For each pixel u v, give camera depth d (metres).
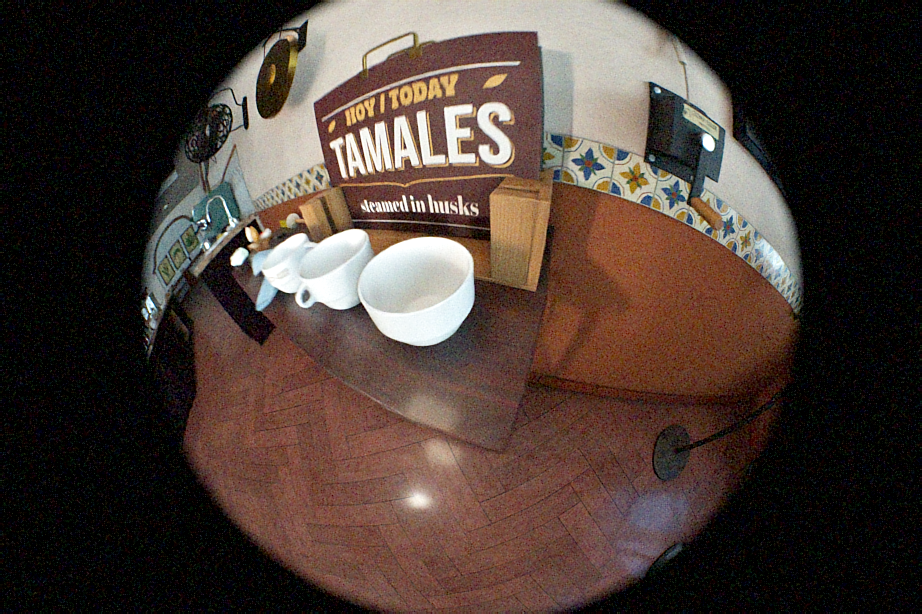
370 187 0.359
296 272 0.290
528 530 0.452
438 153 0.276
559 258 0.479
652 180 0.255
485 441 0.163
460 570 0.298
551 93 0.227
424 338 0.192
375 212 0.404
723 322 0.325
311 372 1.019
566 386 0.893
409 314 0.165
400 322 0.172
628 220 0.340
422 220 0.382
